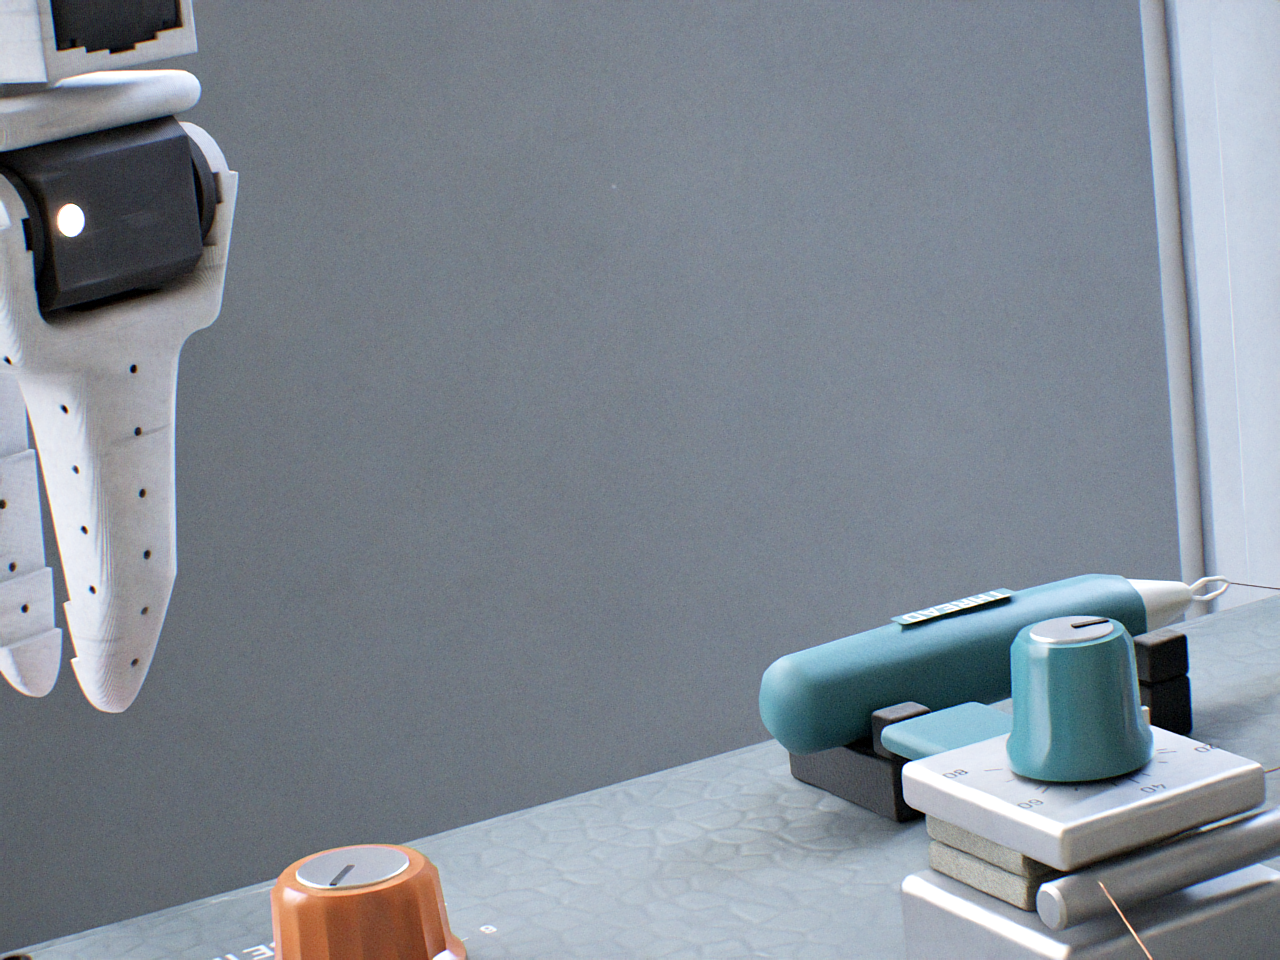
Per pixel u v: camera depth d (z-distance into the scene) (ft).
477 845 1.645
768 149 6.198
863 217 6.305
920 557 6.487
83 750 5.854
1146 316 6.604
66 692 5.823
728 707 6.371
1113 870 1.243
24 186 1.553
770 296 6.253
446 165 5.942
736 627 6.347
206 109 5.742
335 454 5.953
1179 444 6.879
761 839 1.609
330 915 1.430
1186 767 1.287
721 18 6.112
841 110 6.246
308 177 5.840
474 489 6.075
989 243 6.427
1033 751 1.287
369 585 6.024
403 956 1.439
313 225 5.860
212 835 5.983
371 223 5.904
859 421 6.378
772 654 6.390
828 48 6.212
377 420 5.974
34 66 1.530
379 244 5.917
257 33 5.755
